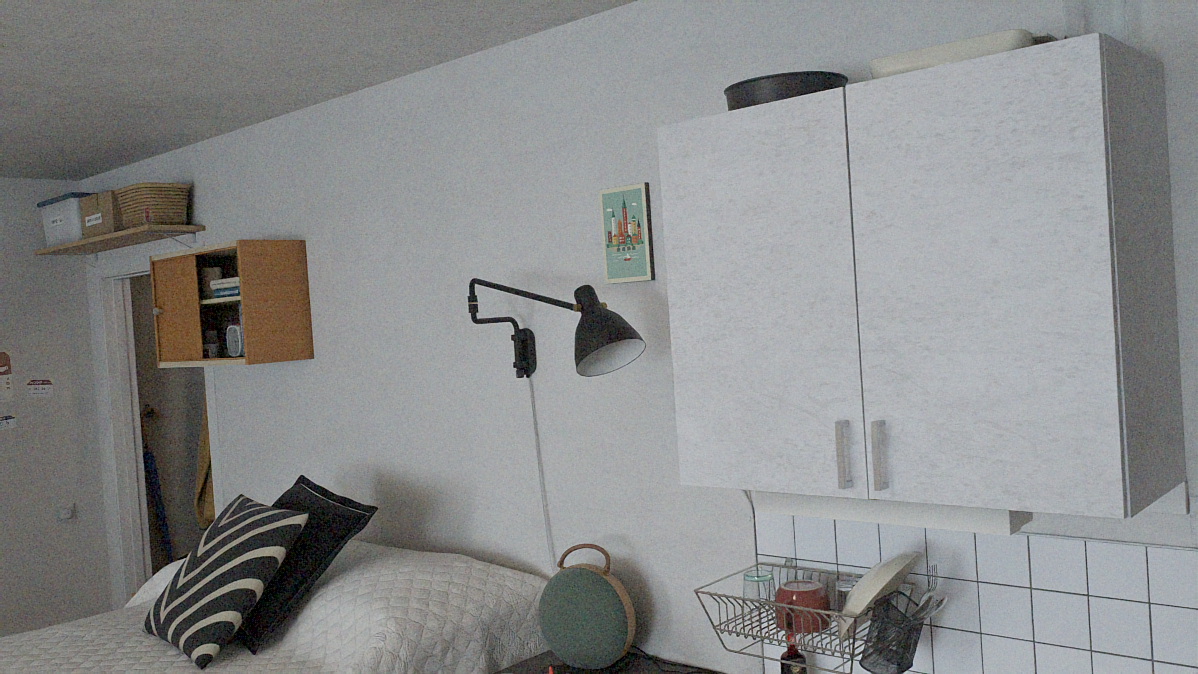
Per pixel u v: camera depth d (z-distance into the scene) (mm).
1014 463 1586
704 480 1979
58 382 4506
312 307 3446
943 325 1647
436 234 3002
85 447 4580
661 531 2513
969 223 1610
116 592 4604
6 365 4353
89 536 4580
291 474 3594
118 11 2282
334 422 3403
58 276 4521
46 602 4438
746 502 2344
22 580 4371
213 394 3905
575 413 2679
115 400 4537
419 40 2681
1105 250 1482
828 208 1769
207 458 4814
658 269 2470
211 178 3832
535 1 2414
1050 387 1544
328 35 2579
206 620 2438
